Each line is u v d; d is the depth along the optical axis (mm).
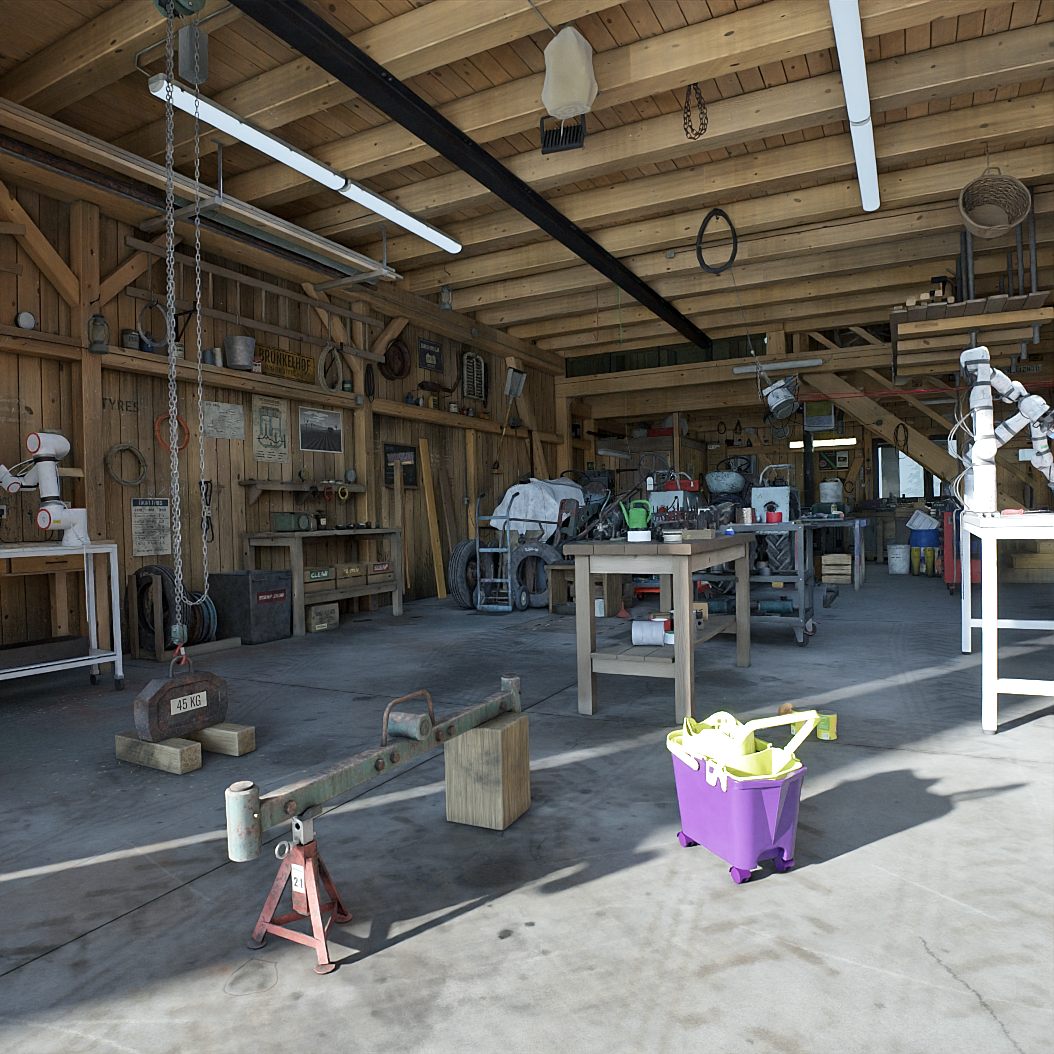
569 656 4941
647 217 6939
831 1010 1336
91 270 5046
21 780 2684
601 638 5627
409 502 8571
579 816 2292
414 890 1849
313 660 5019
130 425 5466
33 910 1748
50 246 4807
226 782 2658
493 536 10283
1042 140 5443
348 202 6400
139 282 5532
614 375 11624
